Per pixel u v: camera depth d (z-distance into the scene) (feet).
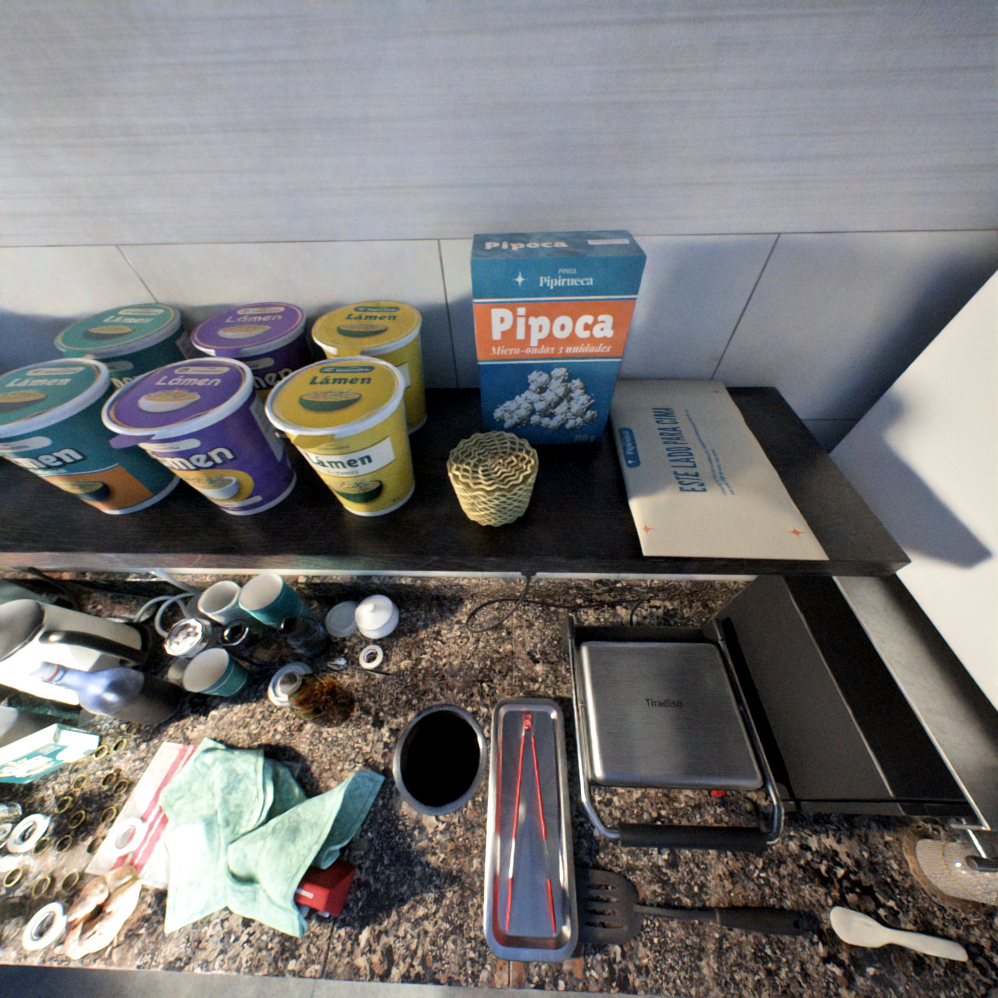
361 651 2.580
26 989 3.524
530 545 0.972
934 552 1.127
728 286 1.148
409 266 1.127
